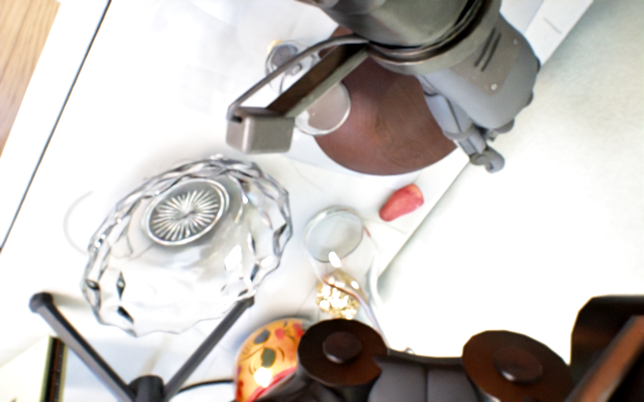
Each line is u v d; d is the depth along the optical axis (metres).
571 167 0.418
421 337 0.487
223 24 0.324
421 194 0.456
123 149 0.347
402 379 0.055
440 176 0.487
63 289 0.393
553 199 0.422
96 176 0.351
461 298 0.464
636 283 0.351
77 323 0.418
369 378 0.055
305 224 0.454
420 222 0.538
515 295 0.422
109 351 0.450
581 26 0.455
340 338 0.060
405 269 0.533
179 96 0.340
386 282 0.550
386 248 0.517
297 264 0.480
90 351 0.385
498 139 0.490
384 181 0.459
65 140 0.328
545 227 0.420
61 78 0.308
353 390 0.054
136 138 0.346
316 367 0.056
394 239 0.514
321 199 0.444
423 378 0.055
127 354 0.461
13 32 0.984
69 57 0.303
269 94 0.365
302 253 0.474
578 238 0.394
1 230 0.348
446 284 0.483
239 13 0.324
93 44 0.304
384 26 0.162
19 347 0.409
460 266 0.477
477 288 0.454
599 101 0.417
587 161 0.409
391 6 0.154
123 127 0.338
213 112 0.356
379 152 0.368
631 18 0.418
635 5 0.419
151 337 0.460
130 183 0.364
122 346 0.452
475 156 0.279
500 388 0.052
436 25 0.165
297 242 0.463
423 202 0.462
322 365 0.056
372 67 0.339
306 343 0.060
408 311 0.511
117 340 0.446
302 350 0.059
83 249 0.380
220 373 0.529
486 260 0.456
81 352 0.382
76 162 0.339
